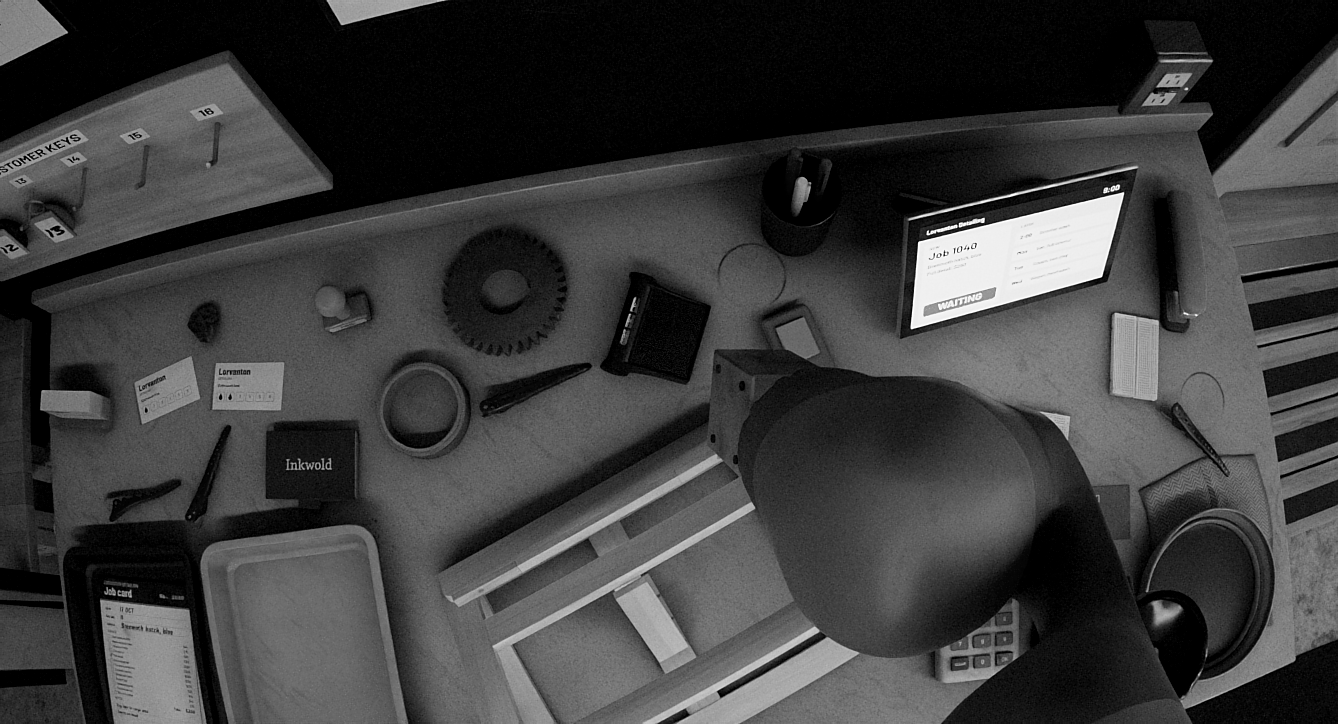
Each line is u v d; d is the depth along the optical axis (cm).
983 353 90.8
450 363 93.2
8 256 74.7
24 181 66.5
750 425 54.5
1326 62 76.3
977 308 88.7
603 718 69.7
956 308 88.0
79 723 171.7
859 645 40.7
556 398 91.9
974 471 39.7
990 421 42.9
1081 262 86.6
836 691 84.3
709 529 80.0
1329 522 168.0
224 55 60.9
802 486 43.3
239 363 94.4
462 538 89.3
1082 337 90.6
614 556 81.0
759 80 80.3
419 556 89.1
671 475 83.7
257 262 96.9
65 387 95.1
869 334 91.8
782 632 70.0
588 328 93.3
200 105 64.8
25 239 74.0
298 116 73.1
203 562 85.8
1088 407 89.0
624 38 71.0
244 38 60.6
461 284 93.3
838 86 82.9
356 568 88.8
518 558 82.9
